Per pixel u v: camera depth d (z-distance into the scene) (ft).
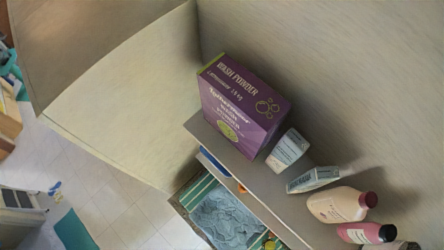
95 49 1.445
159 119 2.637
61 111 1.400
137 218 7.193
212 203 4.225
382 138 1.196
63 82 1.339
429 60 0.663
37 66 1.414
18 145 8.110
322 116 1.559
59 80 1.347
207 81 1.535
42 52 1.472
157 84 2.140
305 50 1.253
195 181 4.822
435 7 0.501
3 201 5.105
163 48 1.840
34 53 1.477
